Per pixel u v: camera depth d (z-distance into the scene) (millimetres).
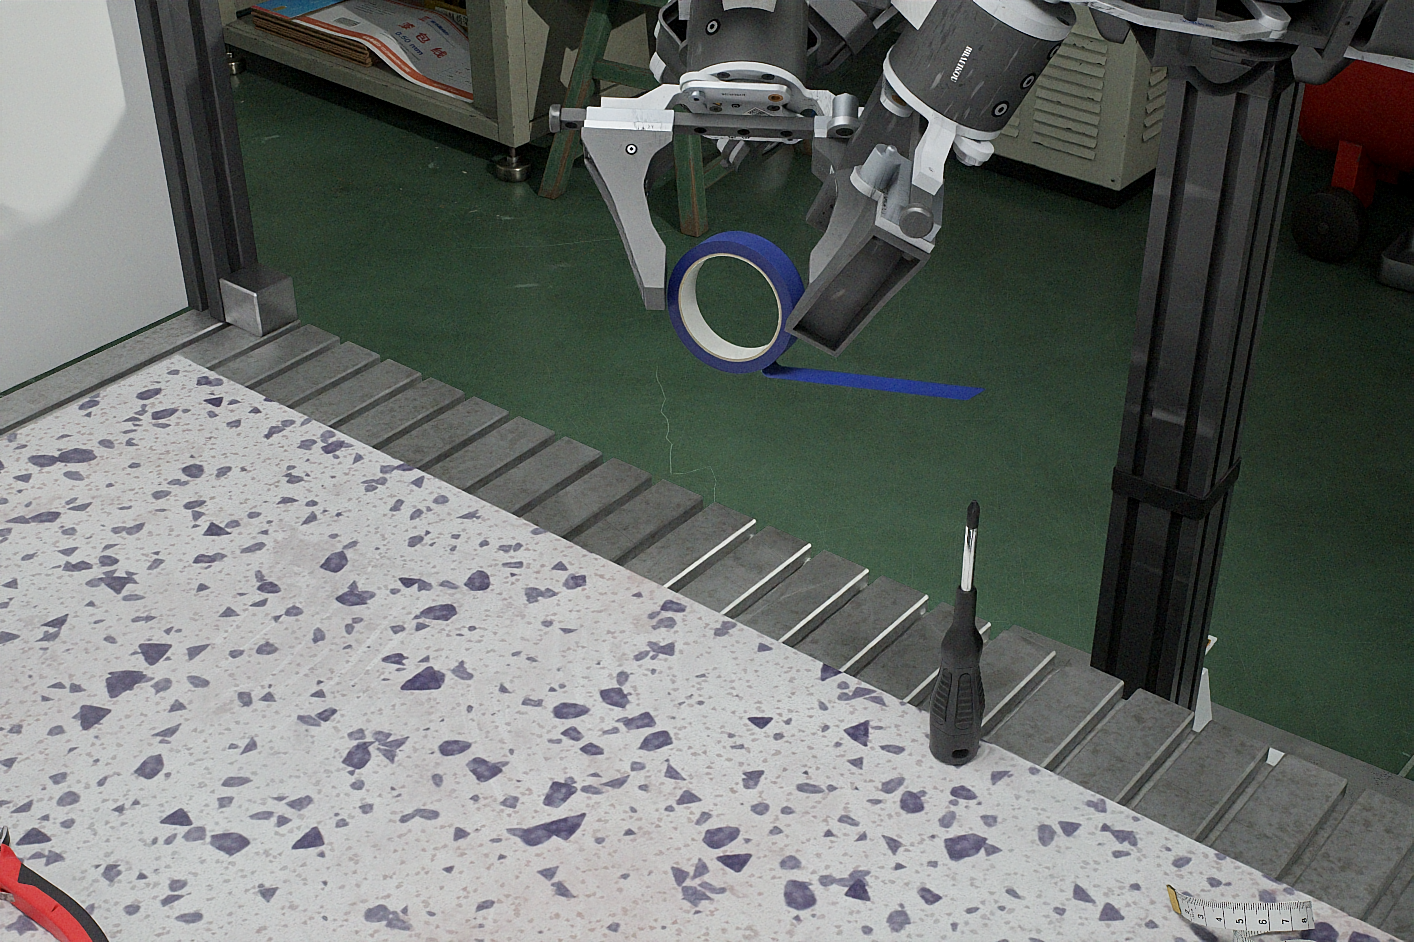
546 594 1097
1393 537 2552
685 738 991
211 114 1321
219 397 1288
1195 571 1251
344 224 3391
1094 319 3073
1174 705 1014
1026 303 3122
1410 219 3376
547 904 892
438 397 1291
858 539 2556
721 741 988
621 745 986
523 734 994
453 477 1207
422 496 1184
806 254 3279
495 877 907
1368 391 2875
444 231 3365
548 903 893
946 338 3024
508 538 1145
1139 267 3228
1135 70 3267
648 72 3308
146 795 958
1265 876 905
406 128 3759
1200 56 734
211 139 1329
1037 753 983
